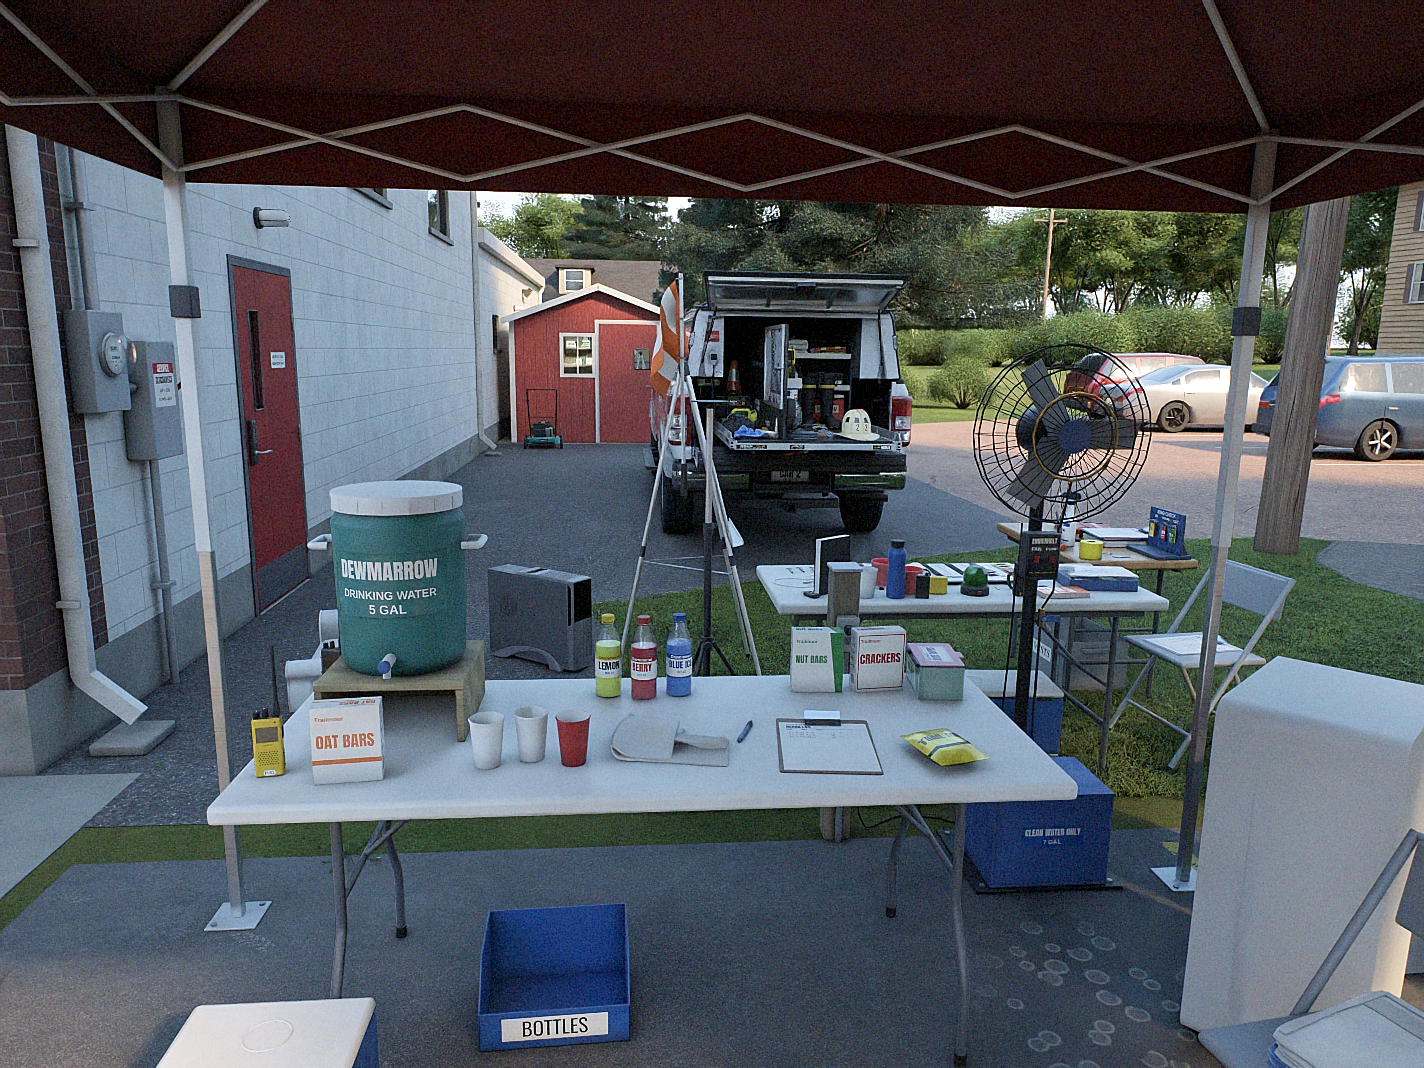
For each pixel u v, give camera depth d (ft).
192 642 16.838
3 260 11.773
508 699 8.475
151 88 7.928
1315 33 7.109
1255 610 13.245
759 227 110.017
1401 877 7.219
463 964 8.731
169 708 14.700
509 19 7.144
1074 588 12.504
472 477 41.054
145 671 15.195
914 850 10.847
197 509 8.582
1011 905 9.794
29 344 12.278
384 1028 7.899
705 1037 7.850
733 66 7.785
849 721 8.058
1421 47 6.874
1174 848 10.973
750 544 27.763
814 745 7.540
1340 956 6.002
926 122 8.684
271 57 7.683
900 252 97.600
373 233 28.985
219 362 17.996
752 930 9.306
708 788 6.813
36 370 12.309
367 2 6.993
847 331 27.214
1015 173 8.842
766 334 24.681
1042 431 9.879
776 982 8.546
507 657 17.319
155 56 7.476
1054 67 7.884
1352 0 6.526
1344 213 25.243
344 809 6.503
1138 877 10.355
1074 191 8.922
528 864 10.433
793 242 102.093
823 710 8.326
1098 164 8.896
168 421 15.077
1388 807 6.694
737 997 8.340
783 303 24.687
